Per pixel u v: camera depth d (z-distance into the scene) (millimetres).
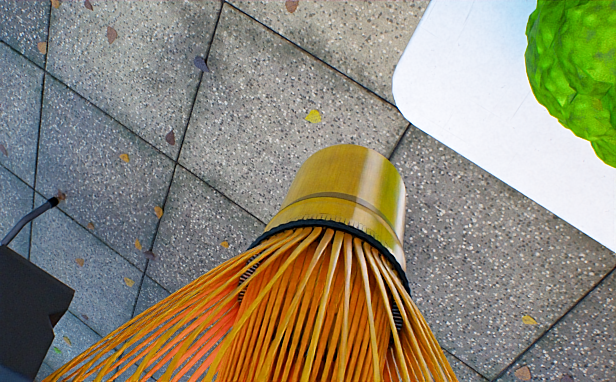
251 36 1413
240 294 119
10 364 56
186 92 1593
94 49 1686
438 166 1331
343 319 67
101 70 1712
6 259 66
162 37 1546
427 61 459
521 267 1345
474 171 1294
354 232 109
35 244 2341
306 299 96
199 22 1467
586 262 1263
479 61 440
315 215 116
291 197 133
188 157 1702
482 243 1366
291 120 1469
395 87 482
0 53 1902
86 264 2225
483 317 1459
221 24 1439
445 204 1367
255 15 1381
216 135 1612
